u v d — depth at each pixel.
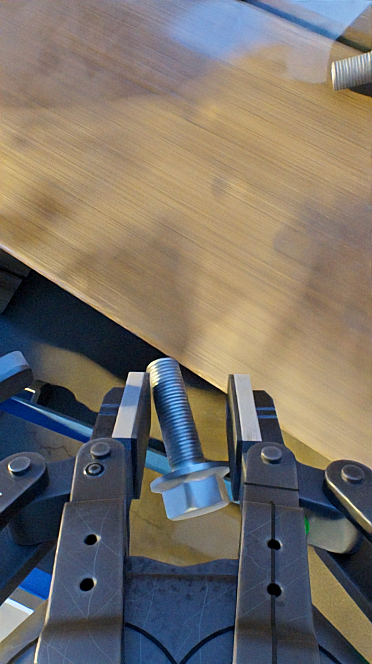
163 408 0.152
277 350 0.200
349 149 0.203
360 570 0.107
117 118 0.225
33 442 1.026
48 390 1.006
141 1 0.229
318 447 0.194
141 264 0.216
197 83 0.219
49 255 0.225
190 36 0.222
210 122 0.216
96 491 0.102
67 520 0.089
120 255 0.218
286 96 0.211
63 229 0.225
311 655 0.065
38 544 0.113
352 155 0.203
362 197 0.200
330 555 0.111
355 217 0.200
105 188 0.223
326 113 0.207
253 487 0.104
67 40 0.235
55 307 1.049
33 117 0.234
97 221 0.222
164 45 0.225
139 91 0.225
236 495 0.129
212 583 0.084
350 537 0.108
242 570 0.080
